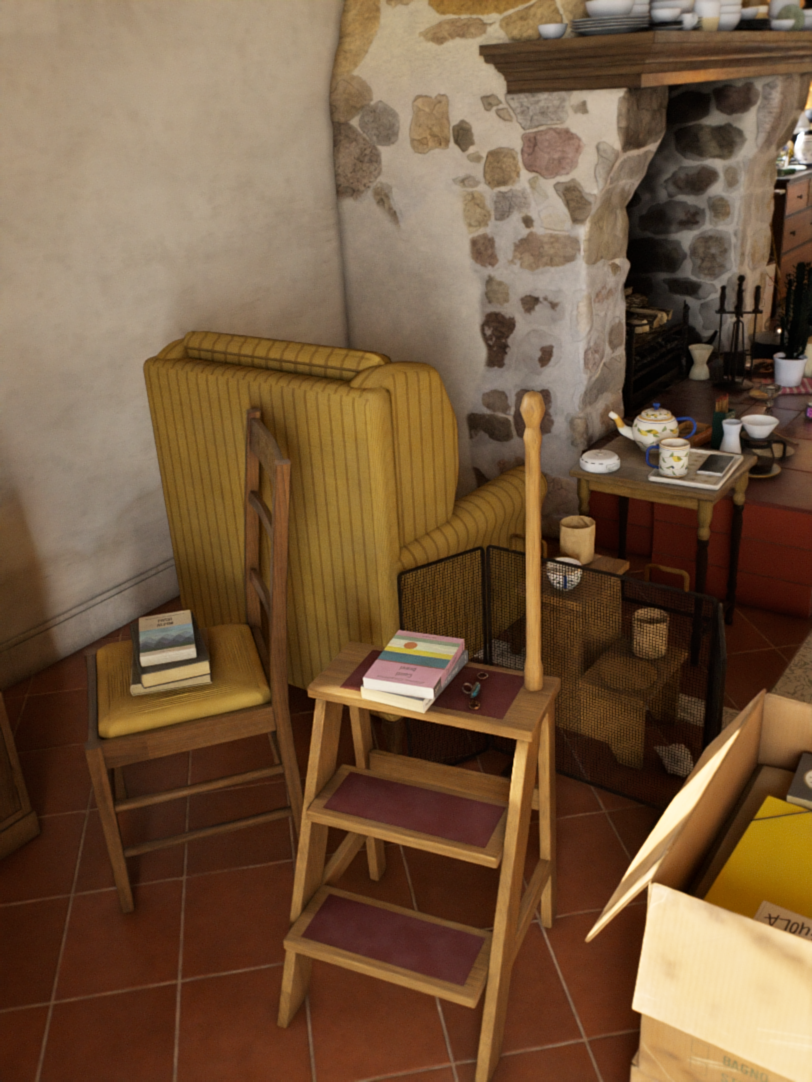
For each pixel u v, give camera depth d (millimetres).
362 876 2291
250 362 2474
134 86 3073
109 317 3165
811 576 3167
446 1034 1902
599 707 2585
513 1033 1894
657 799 2476
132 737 2078
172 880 2313
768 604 3287
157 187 3216
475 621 2761
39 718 2952
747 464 2951
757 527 3212
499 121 3416
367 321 4048
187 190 3316
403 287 3886
